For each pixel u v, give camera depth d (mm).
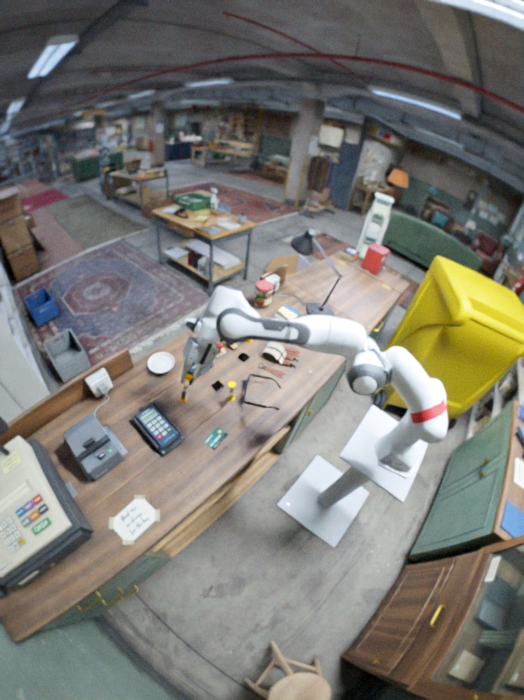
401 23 983
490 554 742
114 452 822
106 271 3281
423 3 432
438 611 709
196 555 1391
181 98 7166
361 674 856
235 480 1288
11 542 486
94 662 555
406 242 4396
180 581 1261
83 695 311
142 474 866
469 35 619
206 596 1220
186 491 852
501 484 998
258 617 1158
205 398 1118
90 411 994
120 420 992
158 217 2989
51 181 7690
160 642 961
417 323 1852
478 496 1138
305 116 4402
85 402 1016
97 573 602
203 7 1222
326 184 5110
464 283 1422
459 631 521
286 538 1528
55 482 687
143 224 4432
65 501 656
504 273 3570
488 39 581
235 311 732
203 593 1230
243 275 3491
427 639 620
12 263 2778
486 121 2363
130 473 860
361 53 2089
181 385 1145
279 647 1023
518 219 5118
